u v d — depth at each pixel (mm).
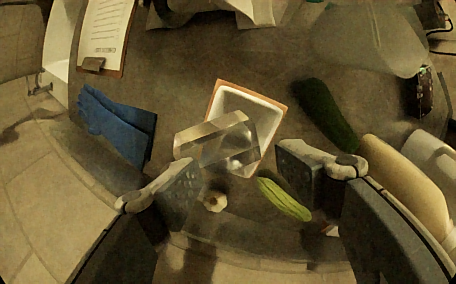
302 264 251
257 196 289
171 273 172
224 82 179
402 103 152
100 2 159
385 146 144
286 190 272
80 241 128
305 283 201
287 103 209
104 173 259
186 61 208
